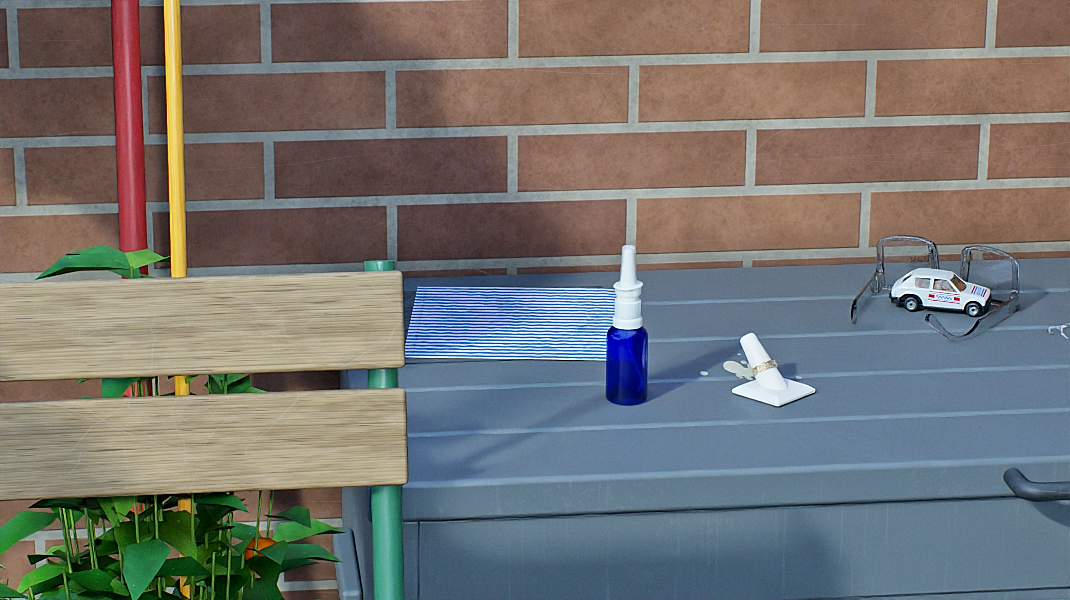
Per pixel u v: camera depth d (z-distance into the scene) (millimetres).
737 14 2456
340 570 2271
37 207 2428
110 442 1551
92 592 1826
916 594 2093
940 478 2052
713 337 2327
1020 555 2089
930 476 2051
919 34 2484
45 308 1541
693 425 2125
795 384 2189
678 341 2322
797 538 2061
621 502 2025
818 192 2517
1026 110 2519
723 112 2482
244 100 2422
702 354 2282
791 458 2052
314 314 1560
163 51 2400
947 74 2499
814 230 2528
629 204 2498
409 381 2212
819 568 2071
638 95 2467
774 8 2459
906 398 2182
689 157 2491
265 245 2465
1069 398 2184
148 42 2395
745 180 2505
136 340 1548
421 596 2036
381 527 1585
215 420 1557
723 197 2507
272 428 1562
